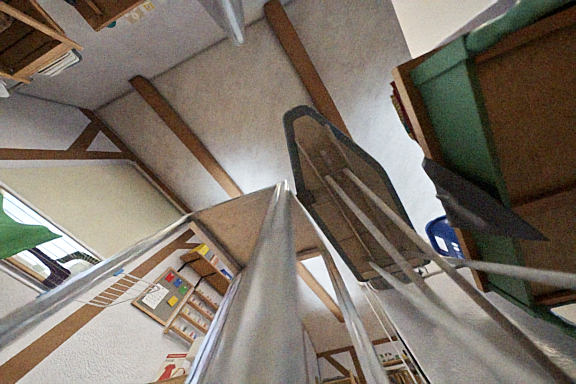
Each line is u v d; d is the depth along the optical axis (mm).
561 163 394
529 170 401
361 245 762
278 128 2067
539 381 99
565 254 488
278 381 71
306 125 584
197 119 2038
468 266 342
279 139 2113
